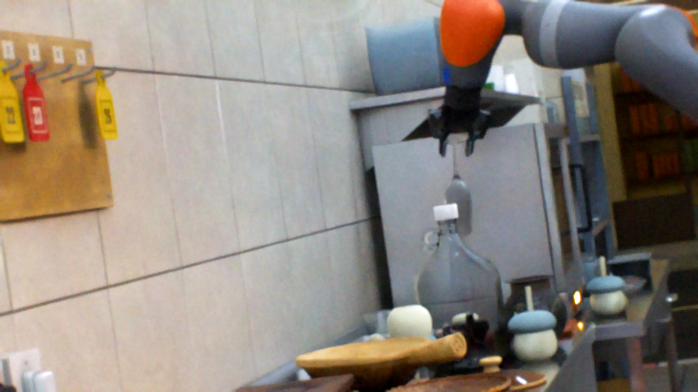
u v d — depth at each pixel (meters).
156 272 2.366
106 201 2.181
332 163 3.493
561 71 6.287
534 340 2.942
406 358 2.593
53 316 1.995
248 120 2.923
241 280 2.762
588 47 3.106
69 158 2.077
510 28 3.303
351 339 3.346
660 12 3.028
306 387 2.470
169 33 2.560
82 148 2.123
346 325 3.427
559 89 6.292
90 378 2.080
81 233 2.114
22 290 1.917
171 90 2.535
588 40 3.101
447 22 3.220
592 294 3.757
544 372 2.809
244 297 2.765
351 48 3.821
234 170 2.802
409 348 2.594
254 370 2.765
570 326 3.375
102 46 2.272
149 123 2.421
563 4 3.131
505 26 3.266
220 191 2.711
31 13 2.047
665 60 2.965
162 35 2.526
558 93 6.294
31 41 2.006
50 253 2.010
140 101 2.396
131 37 2.390
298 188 3.196
